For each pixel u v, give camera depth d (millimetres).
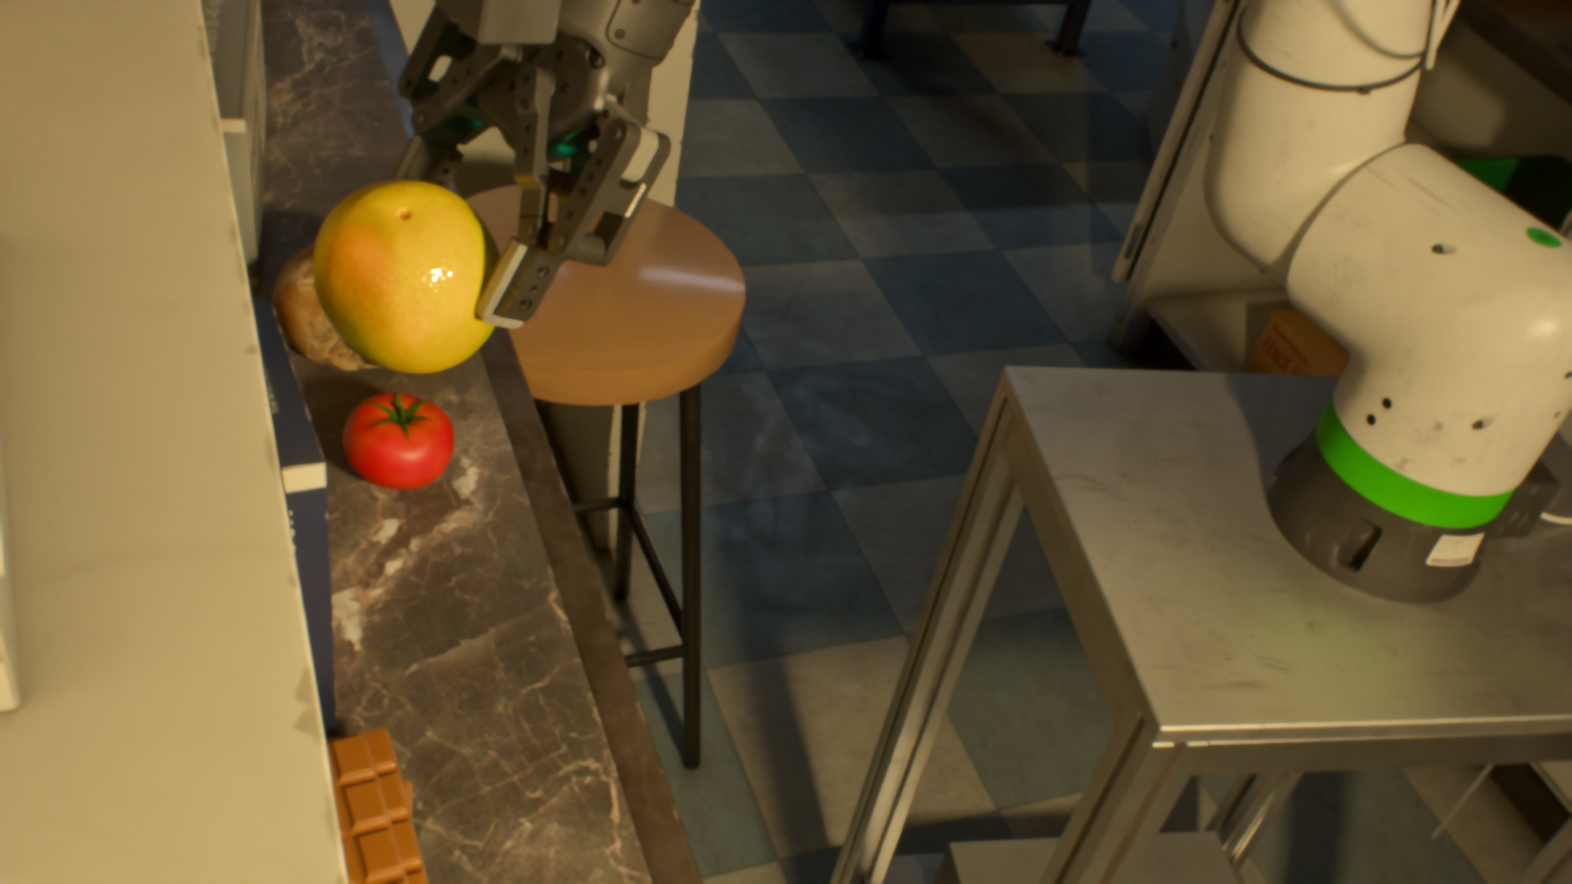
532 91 570
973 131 3228
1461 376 921
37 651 231
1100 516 1037
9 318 287
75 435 267
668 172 1684
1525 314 892
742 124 3067
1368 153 980
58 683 227
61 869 205
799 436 2342
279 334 617
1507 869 1939
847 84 3288
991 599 2142
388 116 1122
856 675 1986
